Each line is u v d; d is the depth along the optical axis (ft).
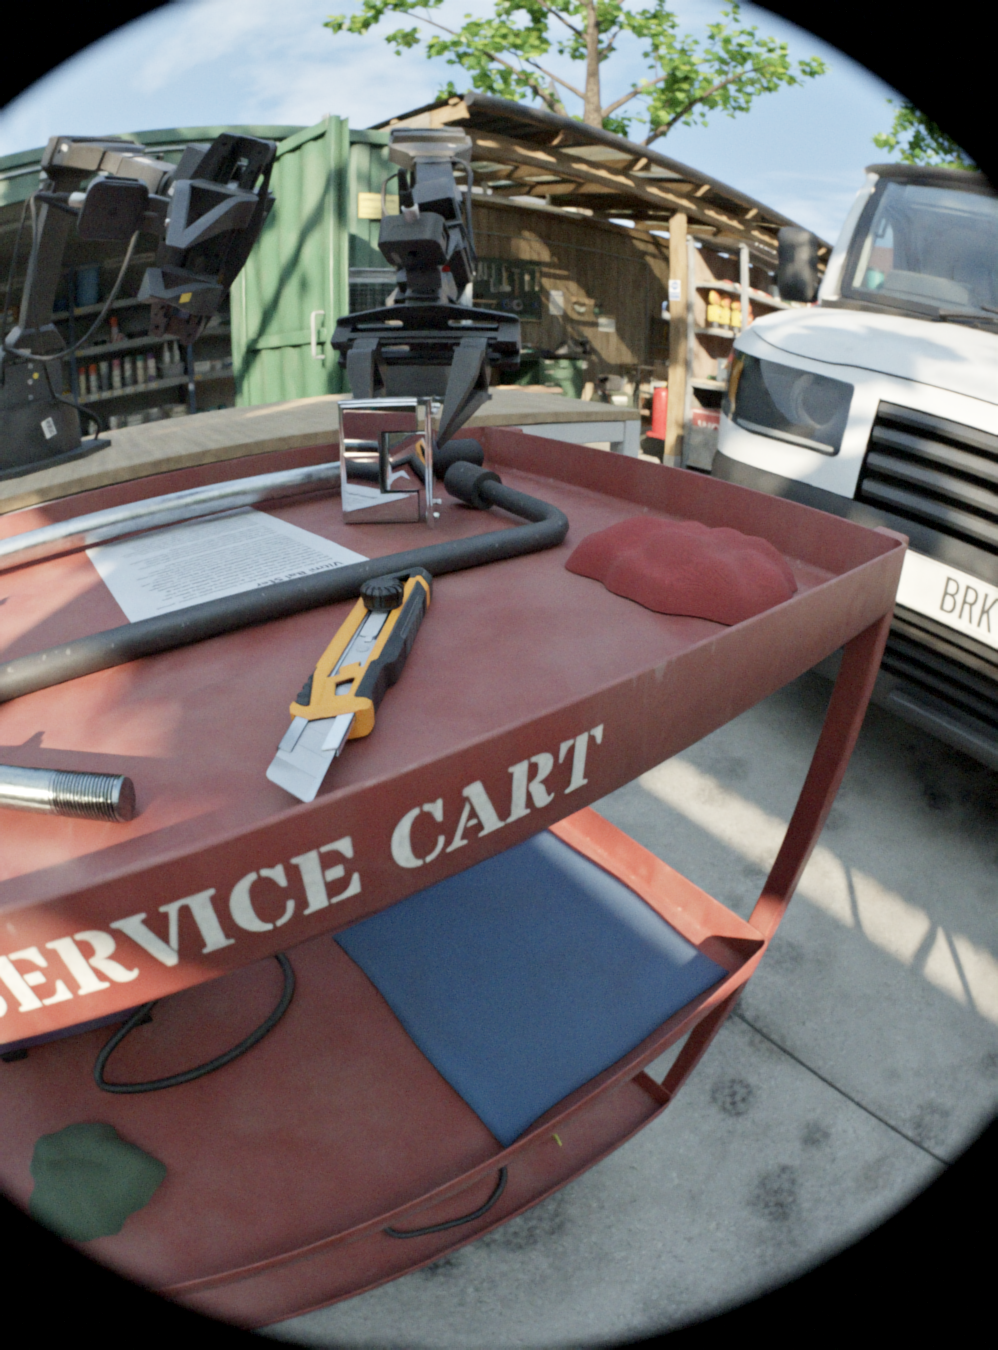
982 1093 1.968
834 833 4.307
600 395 23.619
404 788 0.470
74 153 1.282
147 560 1.331
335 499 1.748
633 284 23.599
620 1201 2.080
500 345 1.492
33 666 0.790
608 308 23.384
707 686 0.681
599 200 18.283
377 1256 1.576
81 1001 0.364
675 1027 1.367
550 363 20.239
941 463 3.305
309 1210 1.012
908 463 3.448
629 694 0.592
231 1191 1.027
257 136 8.051
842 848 4.147
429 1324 1.487
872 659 1.189
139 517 1.446
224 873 0.403
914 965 3.034
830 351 3.898
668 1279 1.611
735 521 1.403
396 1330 1.446
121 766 0.675
